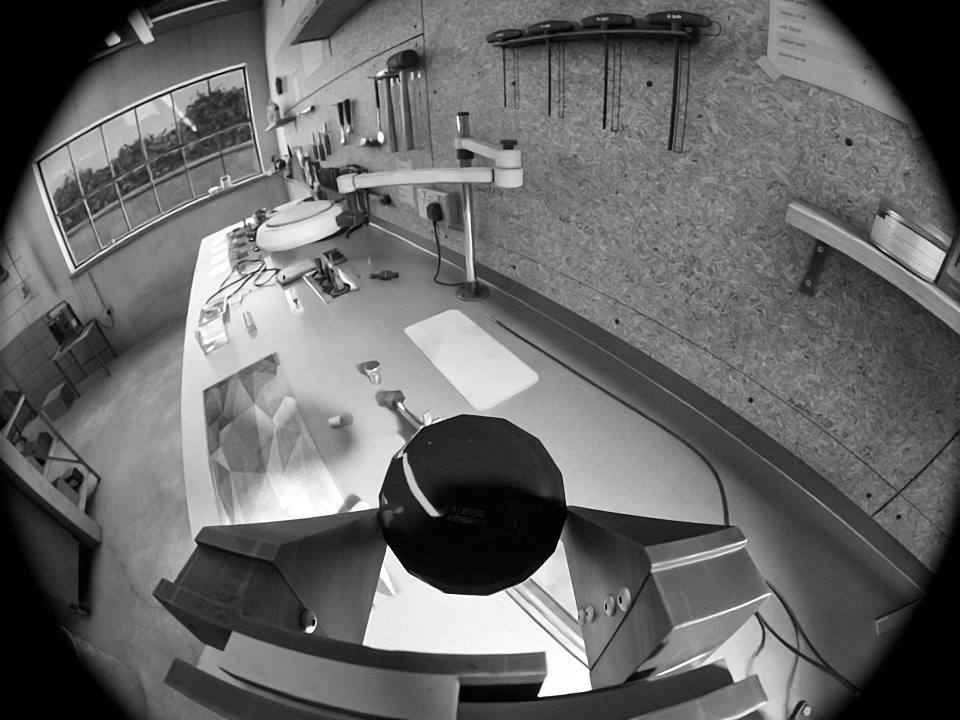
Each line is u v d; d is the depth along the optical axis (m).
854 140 0.178
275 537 0.066
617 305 0.622
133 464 1.453
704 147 0.352
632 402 0.608
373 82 0.883
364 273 1.047
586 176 0.537
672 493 0.463
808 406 0.372
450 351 0.730
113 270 2.067
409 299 0.906
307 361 0.730
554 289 0.740
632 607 0.062
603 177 0.512
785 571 0.327
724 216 0.382
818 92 0.183
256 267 1.203
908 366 0.213
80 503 1.034
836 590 0.271
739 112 0.283
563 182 0.582
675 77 0.299
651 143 0.412
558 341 0.749
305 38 0.870
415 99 0.776
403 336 0.782
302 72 1.333
